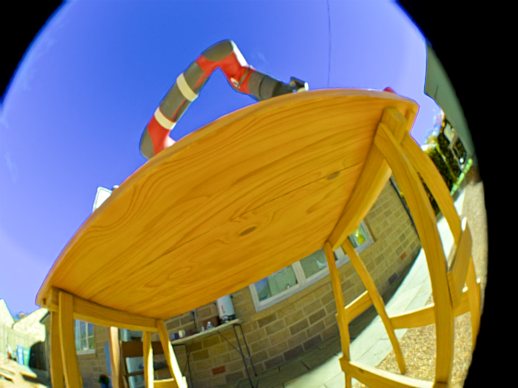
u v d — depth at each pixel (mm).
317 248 704
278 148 215
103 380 2210
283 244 510
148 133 461
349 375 407
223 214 298
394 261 1855
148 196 207
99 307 411
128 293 422
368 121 188
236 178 240
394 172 179
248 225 355
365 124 194
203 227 308
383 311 458
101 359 2664
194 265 419
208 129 177
